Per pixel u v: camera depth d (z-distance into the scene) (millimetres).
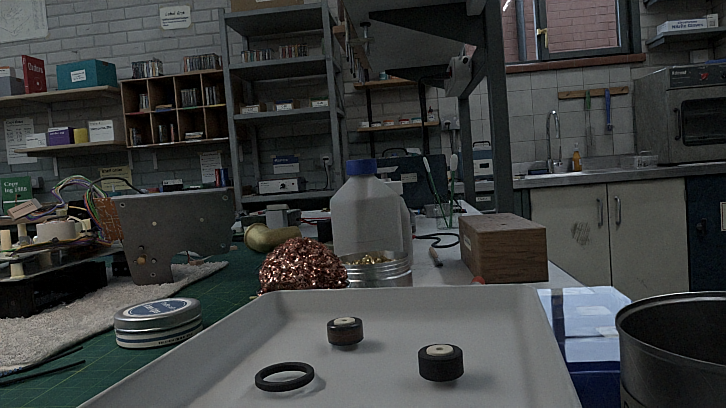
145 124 3351
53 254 568
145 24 3318
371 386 156
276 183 2907
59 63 3390
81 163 3418
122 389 139
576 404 107
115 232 546
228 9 3264
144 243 549
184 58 3118
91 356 358
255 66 2821
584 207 2565
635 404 152
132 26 3326
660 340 189
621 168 2997
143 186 3388
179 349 166
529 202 2608
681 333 190
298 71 3053
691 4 3018
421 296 221
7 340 392
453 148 3166
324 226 802
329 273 330
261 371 163
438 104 3177
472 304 216
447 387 151
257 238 766
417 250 712
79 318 440
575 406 106
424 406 140
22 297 462
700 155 2647
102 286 576
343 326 187
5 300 463
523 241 477
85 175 3421
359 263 433
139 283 569
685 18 3027
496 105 933
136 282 568
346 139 3192
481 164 2911
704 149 2643
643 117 2950
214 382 169
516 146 3152
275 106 2918
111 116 3381
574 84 3098
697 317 189
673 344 190
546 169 3033
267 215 948
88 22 3350
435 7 943
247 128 3306
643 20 3048
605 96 3050
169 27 3301
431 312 219
